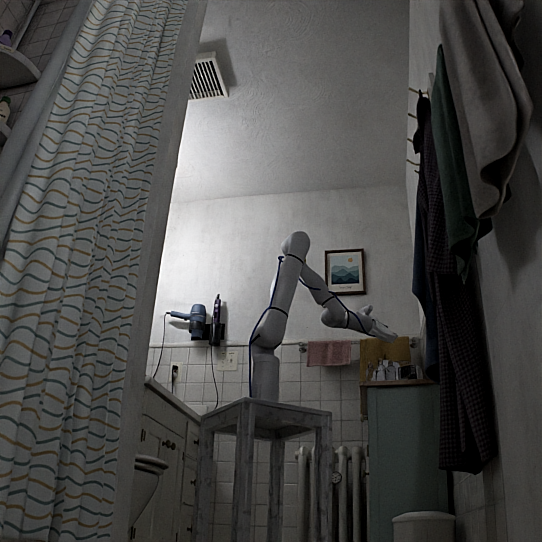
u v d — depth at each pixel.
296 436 1.814
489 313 1.185
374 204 3.277
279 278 1.977
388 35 2.325
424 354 2.698
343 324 2.110
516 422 0.964
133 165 1.423
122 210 1.352
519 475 0.934
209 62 2.511
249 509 1.429
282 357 2.921
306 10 2.232
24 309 0.885
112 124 1.281
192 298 3.201
